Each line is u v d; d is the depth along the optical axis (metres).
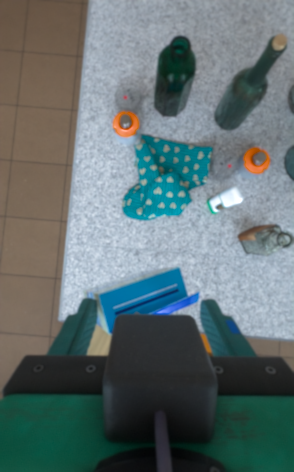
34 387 0.094
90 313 0.173
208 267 0.508
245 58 0.527
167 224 0.511
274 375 0.101
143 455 0.066
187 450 0.068
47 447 0.073
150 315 0.101
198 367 0.074
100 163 0.517
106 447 0.073
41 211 1.395
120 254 0.508
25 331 1.366
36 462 0.069
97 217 0.512
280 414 0.083
